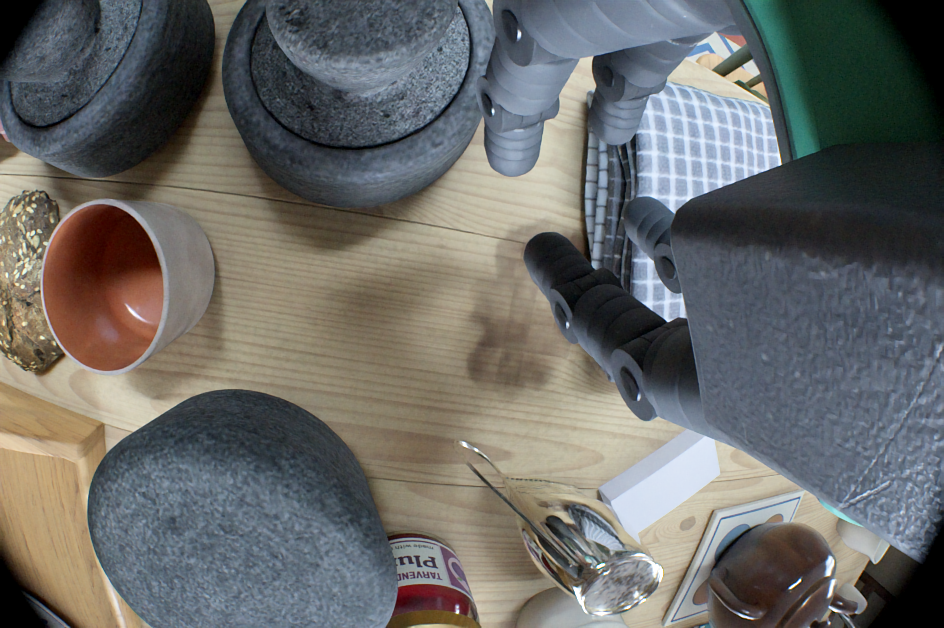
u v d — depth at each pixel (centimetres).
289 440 15.9
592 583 19.0
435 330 28.0
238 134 23.6
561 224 28.5
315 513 14.6
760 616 26.1
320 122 17.6
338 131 17.9
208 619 14.4
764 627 26.7
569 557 20.6
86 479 21.4
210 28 20.3
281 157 17.6
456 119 18.7
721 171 22.6
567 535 21.5
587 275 12.6
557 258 13.1
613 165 24.6
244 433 14.6
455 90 18.6
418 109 18.3
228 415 15.8
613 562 19.7
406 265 27.0
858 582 102.3
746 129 22.6
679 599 36.7
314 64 12.5
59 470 23.1
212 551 14.0
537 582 33.2
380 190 21.0
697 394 7.1
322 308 26.4
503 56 8.9
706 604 35.3
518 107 10.4
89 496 13.0
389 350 27.6
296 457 15.0
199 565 14.0
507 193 27.5
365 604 15.6
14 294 18.2
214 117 23.1
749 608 26.5
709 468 32.3
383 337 27.4
